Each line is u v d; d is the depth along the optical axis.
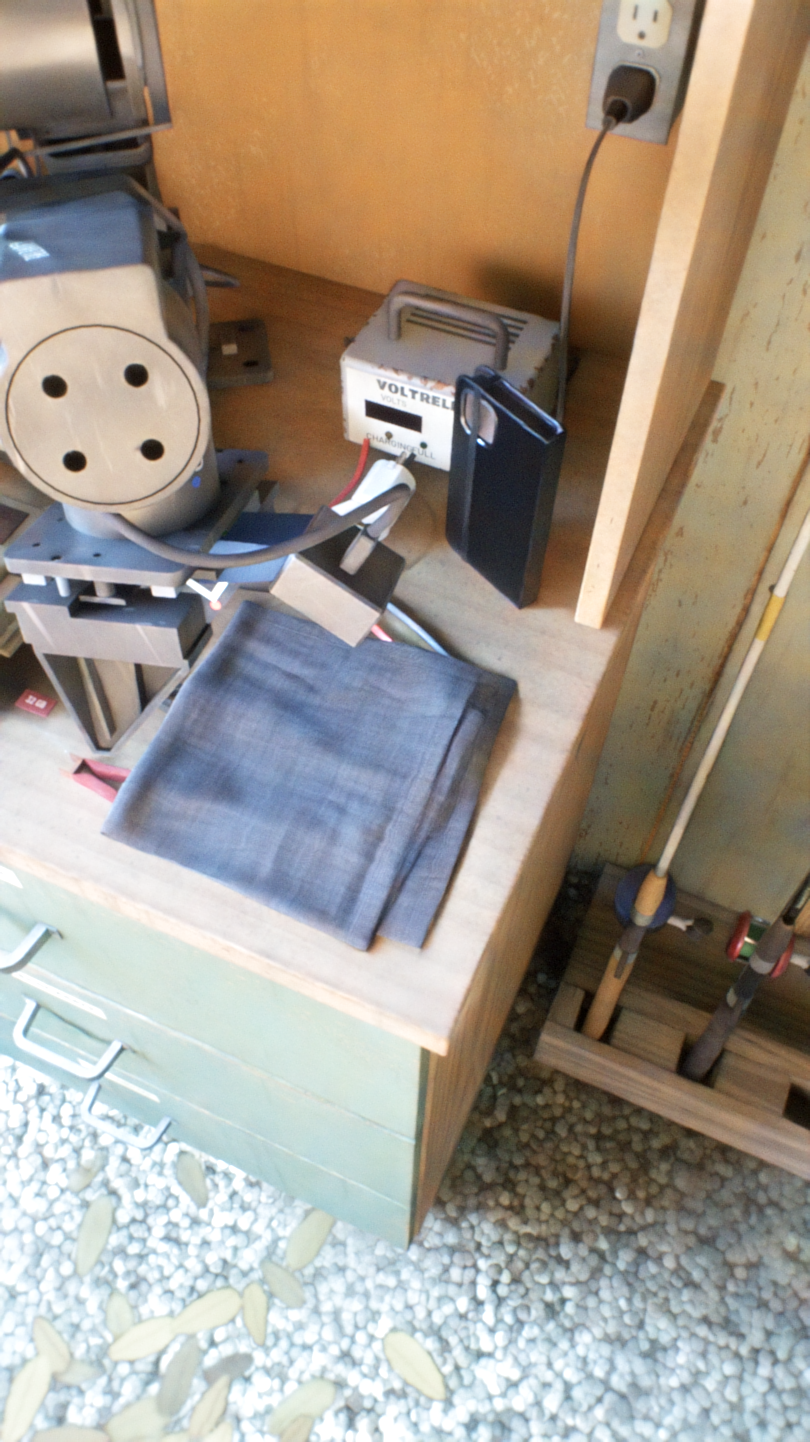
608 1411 1.256
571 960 1.441
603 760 1.402
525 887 0.945
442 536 0.806
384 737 0.697
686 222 0.511
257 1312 1.310
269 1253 1.347
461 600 0.770
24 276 0.285
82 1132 1.427
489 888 0.643
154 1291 1.323
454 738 0.687
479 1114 1.444
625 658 1.159
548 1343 1.295
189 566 0.398
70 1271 1.334
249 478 0.448
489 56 0.778
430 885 0.641
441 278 0.937
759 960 1.155
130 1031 0.960
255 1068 0.880
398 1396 1.263
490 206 0.866
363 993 0.606
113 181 0.322
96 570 0.398
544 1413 1.255
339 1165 1.035
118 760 0.692
